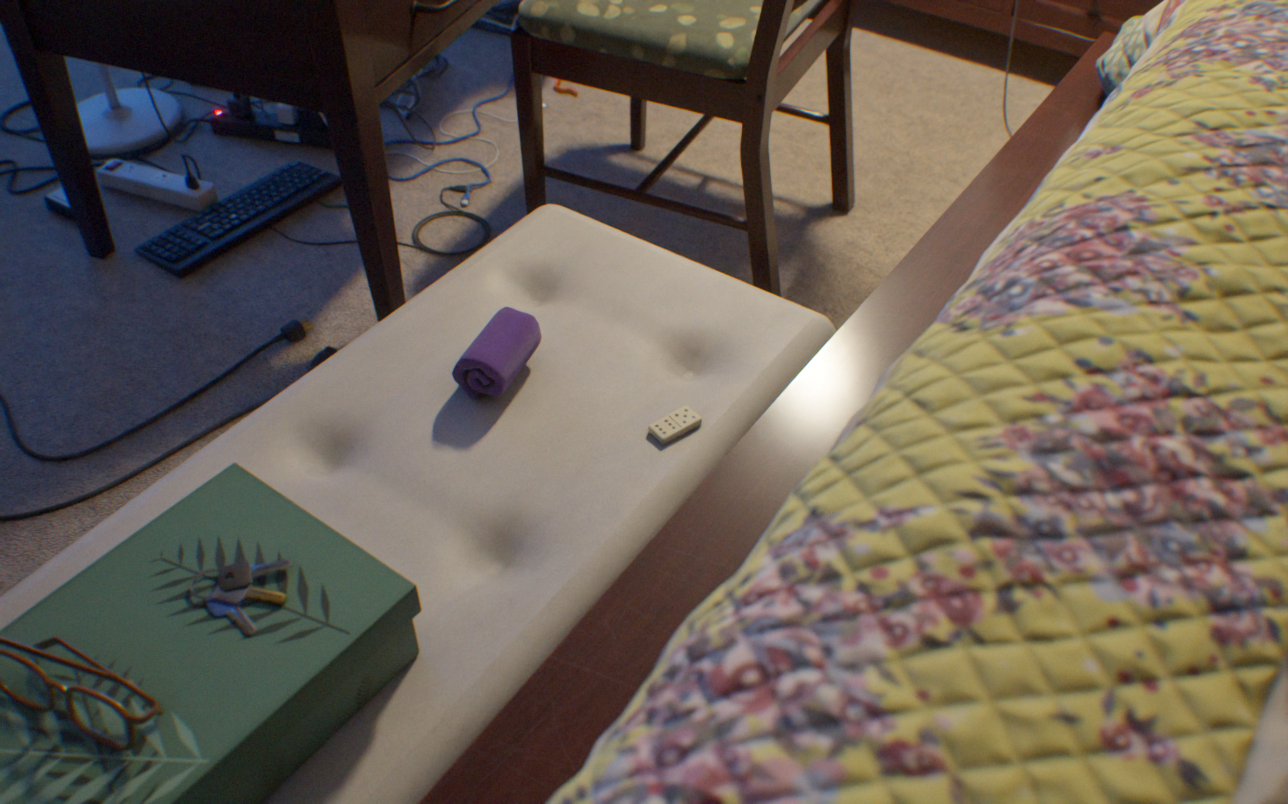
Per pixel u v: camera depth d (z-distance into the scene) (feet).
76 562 2.933
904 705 1.379
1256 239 2.117
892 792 1.285
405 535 3.027
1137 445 1.688
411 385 3.463
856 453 1.871
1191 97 2.588
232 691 2.346
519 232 4.057
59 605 2.498
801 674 1.429
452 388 3.445
